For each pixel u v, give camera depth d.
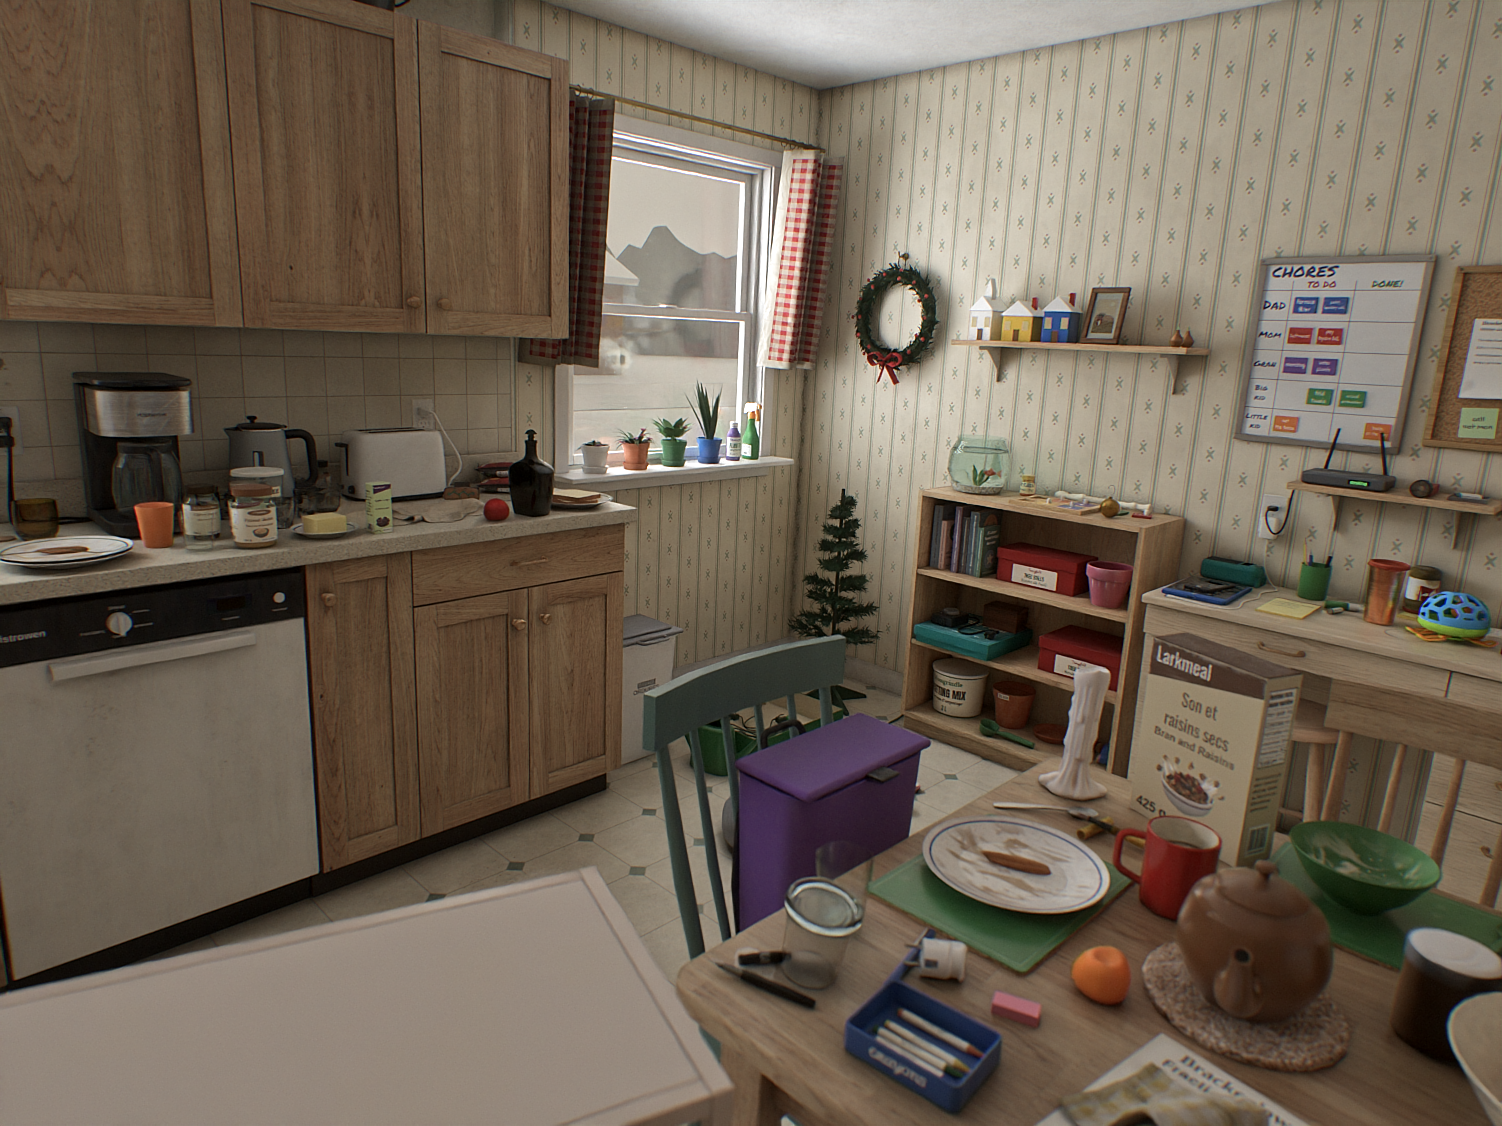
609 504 2.769
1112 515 2.941
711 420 3.638
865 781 1.297
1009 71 3.246
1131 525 2.843
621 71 3.159
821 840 1.256
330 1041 0.654
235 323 2.196
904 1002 0.951
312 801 2.244
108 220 1.998
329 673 2.217
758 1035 0.913
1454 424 2.497
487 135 2.547
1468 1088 0.884
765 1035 0.913
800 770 1.281
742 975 0.983
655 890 2.465
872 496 3.887
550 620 2.591
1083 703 1.401
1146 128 2.955
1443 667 2.212
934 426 3.636
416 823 2.454
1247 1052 0.904
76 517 2.267
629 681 3.102
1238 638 2.538
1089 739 1.411
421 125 2.411
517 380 3.100
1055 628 3.376
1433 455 2.545
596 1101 0.612
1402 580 2.444
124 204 2.013
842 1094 0.846
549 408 3.205
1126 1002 0.981
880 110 3.628
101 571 1.833
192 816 2.060
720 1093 0.624
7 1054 0.630
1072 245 3.167
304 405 2.643
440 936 0.770
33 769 1.837
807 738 1.384
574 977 0.729
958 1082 0.861
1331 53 2.592
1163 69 2.899
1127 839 1.286
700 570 3.845
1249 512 2.885
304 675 2.175
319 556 2.115
